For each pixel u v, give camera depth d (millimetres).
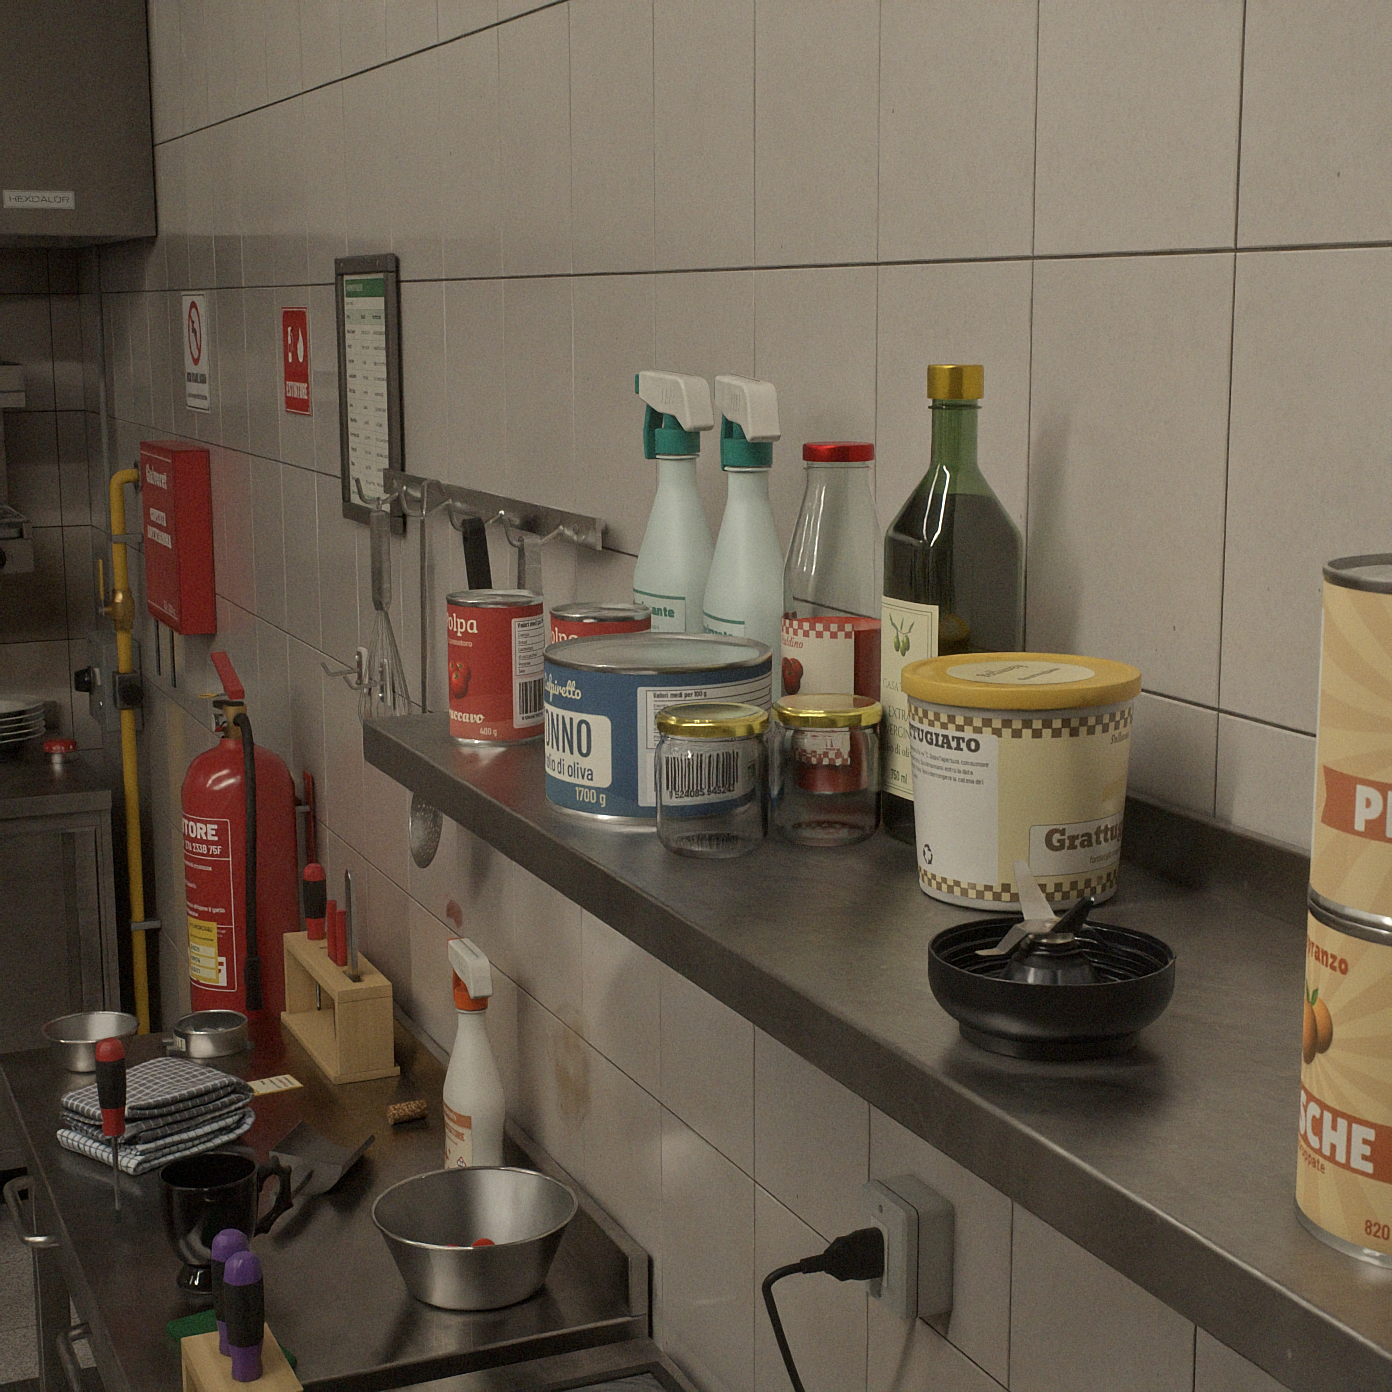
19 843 4305
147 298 4131
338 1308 2134
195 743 4025
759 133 1728
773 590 1578
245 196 3343
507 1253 2090
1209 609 1249
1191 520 1258
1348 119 1116
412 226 2578
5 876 4304
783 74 1683
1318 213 1141
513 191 2253
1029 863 1195
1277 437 1184
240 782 3114
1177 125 1243
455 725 1680
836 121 1611
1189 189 1237
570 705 1425
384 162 2663
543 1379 1991
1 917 4313
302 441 3134
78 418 4904
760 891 1254
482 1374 2001
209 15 3476
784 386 1720
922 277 1514
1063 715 1178
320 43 2887
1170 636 1285
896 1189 1595
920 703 1214
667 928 1225
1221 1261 778
